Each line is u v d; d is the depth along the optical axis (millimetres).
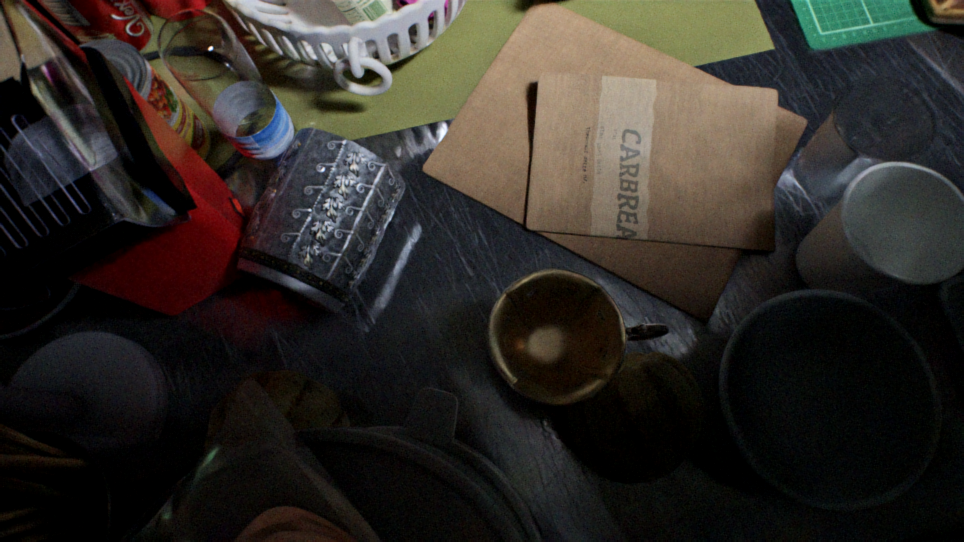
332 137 432
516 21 570
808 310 432
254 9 536
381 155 535
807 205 510
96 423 451
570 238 504
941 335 476
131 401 456
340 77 483
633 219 503
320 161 428
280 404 386
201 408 476
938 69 544
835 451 440
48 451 284
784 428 451
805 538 437
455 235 512
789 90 542
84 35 528
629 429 380
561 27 563
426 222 516
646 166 517
